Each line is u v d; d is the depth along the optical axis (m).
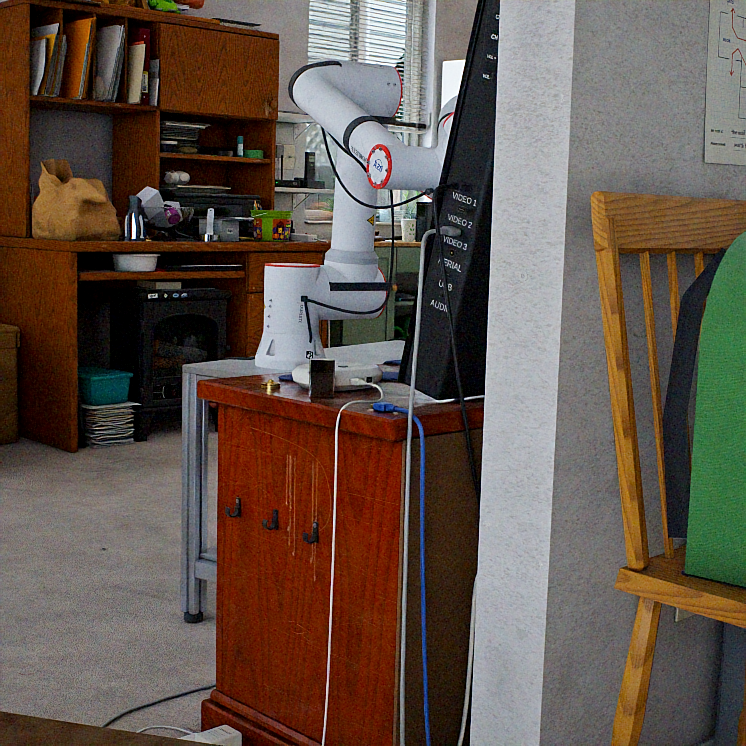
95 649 2.382
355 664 1.738
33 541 3.135
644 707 1.477
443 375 1.763
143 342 4.479
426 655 1.663
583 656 1.612
